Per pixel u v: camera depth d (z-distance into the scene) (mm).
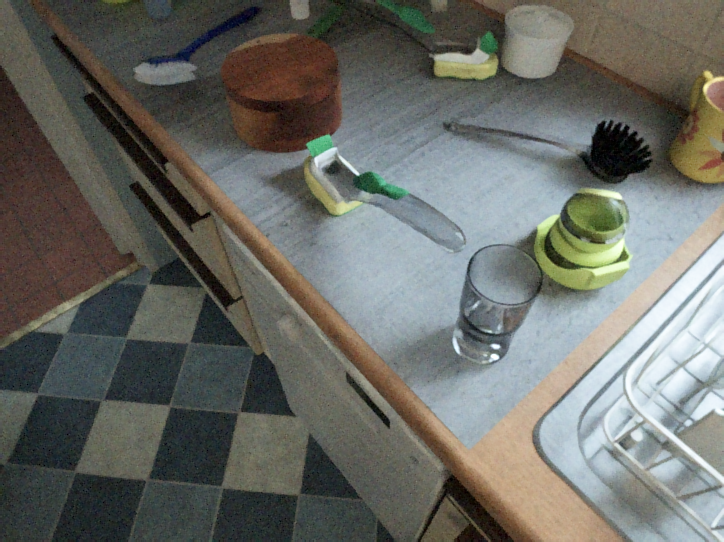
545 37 716
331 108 664
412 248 582
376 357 504
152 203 1296
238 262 762
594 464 446
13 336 1552
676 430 438
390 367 497
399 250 581
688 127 617
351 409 720
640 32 714
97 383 1464
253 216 614
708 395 481
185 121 721
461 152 675
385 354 505
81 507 1267
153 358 1509
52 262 1723
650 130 699
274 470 1318
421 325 524
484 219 606
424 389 483
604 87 757
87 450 1351
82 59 840
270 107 620
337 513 1256
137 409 1417
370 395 578
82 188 1468
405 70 786
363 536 1225
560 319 526
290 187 641
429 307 536
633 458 424
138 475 1313
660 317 523
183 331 1561
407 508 798
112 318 1591
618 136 615
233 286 1084
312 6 906
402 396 481
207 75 786
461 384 486
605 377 485
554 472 438
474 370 494
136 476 1311
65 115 1183
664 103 735
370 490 997
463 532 601
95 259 1728
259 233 599
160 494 1285
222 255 998
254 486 1295
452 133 698
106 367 1493
